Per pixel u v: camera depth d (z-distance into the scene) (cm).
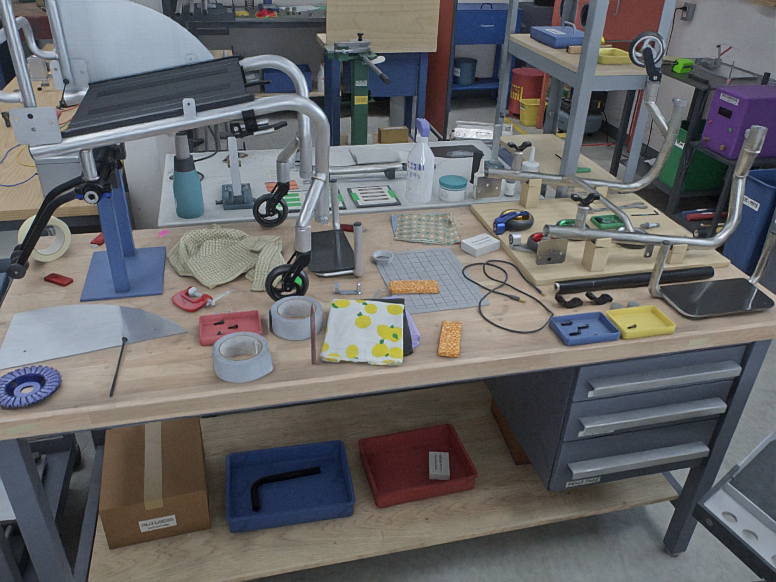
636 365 157.2
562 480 172.8
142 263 166.0
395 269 168.8
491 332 146.4
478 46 638.0
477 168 219.3
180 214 190.5
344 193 211.1
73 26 151.0
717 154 359.7
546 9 592.8
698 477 186.4
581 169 228.6
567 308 156.1
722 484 129.9
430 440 209.9
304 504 187.2
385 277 165.1
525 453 188.2
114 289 154.9
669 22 192.6
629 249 179.8
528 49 227.7
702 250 180.8
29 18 469.0
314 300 146.8
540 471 179.4
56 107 292.0
